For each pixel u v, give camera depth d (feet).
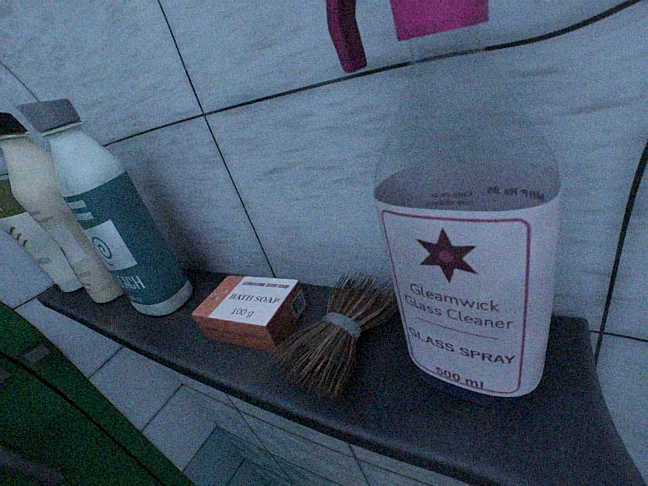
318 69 0.723
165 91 0.975
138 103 1.063
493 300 0.472
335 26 0.445
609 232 0.618
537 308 0.464
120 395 2.294
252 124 0.892
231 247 1.266
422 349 0.632
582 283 0.701
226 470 3.162
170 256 1.173
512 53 0.540
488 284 0.461
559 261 0.702
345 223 0.930
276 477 3.220
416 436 0.613
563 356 0.655
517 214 0.393
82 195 0.957
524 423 0.571
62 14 1.000
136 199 1.060
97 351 2.163
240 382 0.844
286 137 0.863
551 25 0.498
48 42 1.108
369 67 0.671
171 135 1.072
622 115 0.519
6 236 1.762
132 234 1.047
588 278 0.688
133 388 2.383
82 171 0.934
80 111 1.258
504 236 0.413
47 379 1.921
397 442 0.615
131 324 1.209
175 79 0.930
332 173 0.857
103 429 2.303
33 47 1.161
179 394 2.731
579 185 0.601
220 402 2.517
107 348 2.224
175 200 1.268
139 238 1.066
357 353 0.822
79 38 1.024
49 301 1.596
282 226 1.063
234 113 0.900
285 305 0.919
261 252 1.194
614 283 0.667
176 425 2.696
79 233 1.262
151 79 0.975
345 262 1.018
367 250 0.948
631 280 0.649
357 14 0.623
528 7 0.498
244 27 0.745
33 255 1.485
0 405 1.822
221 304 0.977
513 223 0.400
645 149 0.531
